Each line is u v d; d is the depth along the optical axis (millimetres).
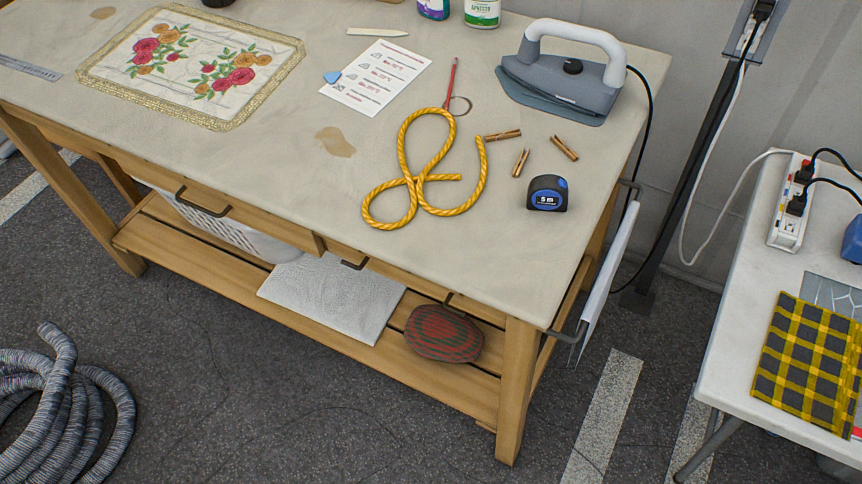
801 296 1169
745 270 1205
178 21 1466
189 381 1905
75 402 1709
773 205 1294
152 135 1248
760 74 1409
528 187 1091
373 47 1386
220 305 2058
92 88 1336
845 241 1205
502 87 1296
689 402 1814
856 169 1477
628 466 1716
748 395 1062
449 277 1030
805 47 1319
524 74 1268
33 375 1807
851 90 1341
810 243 1236
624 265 2094
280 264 1859
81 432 1683
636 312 1986
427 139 1216
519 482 1701
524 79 1277
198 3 1507
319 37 1415
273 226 1240
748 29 1128
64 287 2121
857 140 1421
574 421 1793
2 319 2057
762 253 1226
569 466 1720
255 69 1356
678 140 1655
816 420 1029
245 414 1839
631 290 2033
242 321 2020
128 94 1321
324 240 1231
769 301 1165
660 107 1605
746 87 1449
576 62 1230
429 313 1661
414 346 1644
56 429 1629
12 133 1576
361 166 1181
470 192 1134
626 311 1993
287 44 1404
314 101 1291
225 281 1852
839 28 1261
